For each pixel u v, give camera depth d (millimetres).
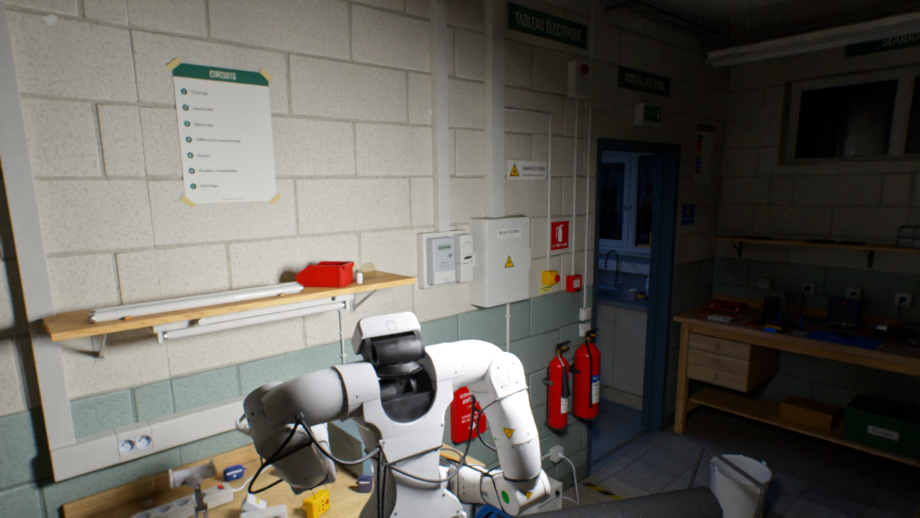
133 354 1636
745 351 3604
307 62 1884
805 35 2932
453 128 2365
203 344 1772
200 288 1744
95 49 1477
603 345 4582
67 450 1506
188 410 1753
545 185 2822
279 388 932
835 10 3387
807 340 3291
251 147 1792
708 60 3304
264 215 1853
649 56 3324
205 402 1800
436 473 1065
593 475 3484
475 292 2519
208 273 1754
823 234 3752
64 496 1563
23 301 1444
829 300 3532
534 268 2847
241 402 1828
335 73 1959
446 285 2452
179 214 1672
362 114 2055
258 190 1826
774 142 3903
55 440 1501
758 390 4216
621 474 3489
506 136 2584
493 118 2443
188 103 1647
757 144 3989
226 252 1787
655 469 3543
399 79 2145
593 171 3087
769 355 3861
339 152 2013
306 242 1972
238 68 1734
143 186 1598
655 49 3360
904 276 3453
